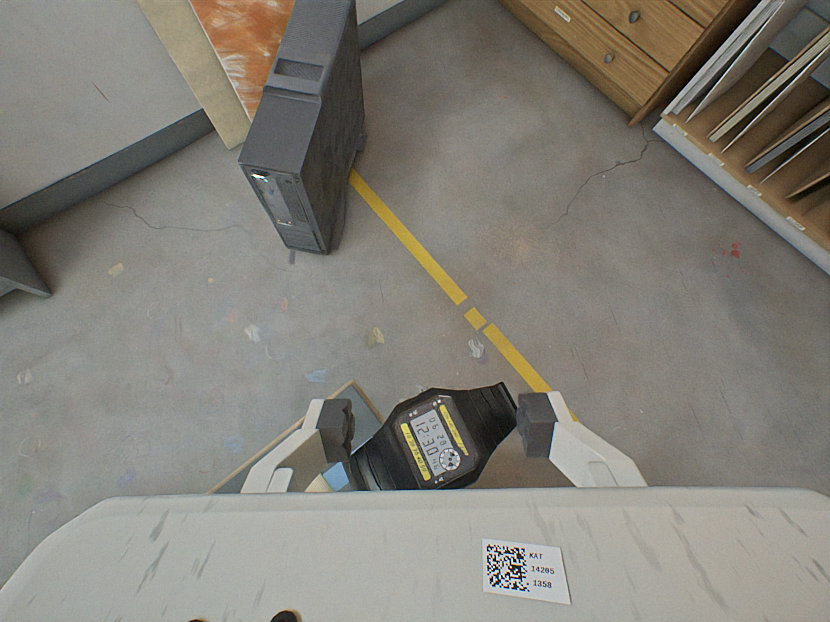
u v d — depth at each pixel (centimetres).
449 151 151.9
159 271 131.4
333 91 104.7
